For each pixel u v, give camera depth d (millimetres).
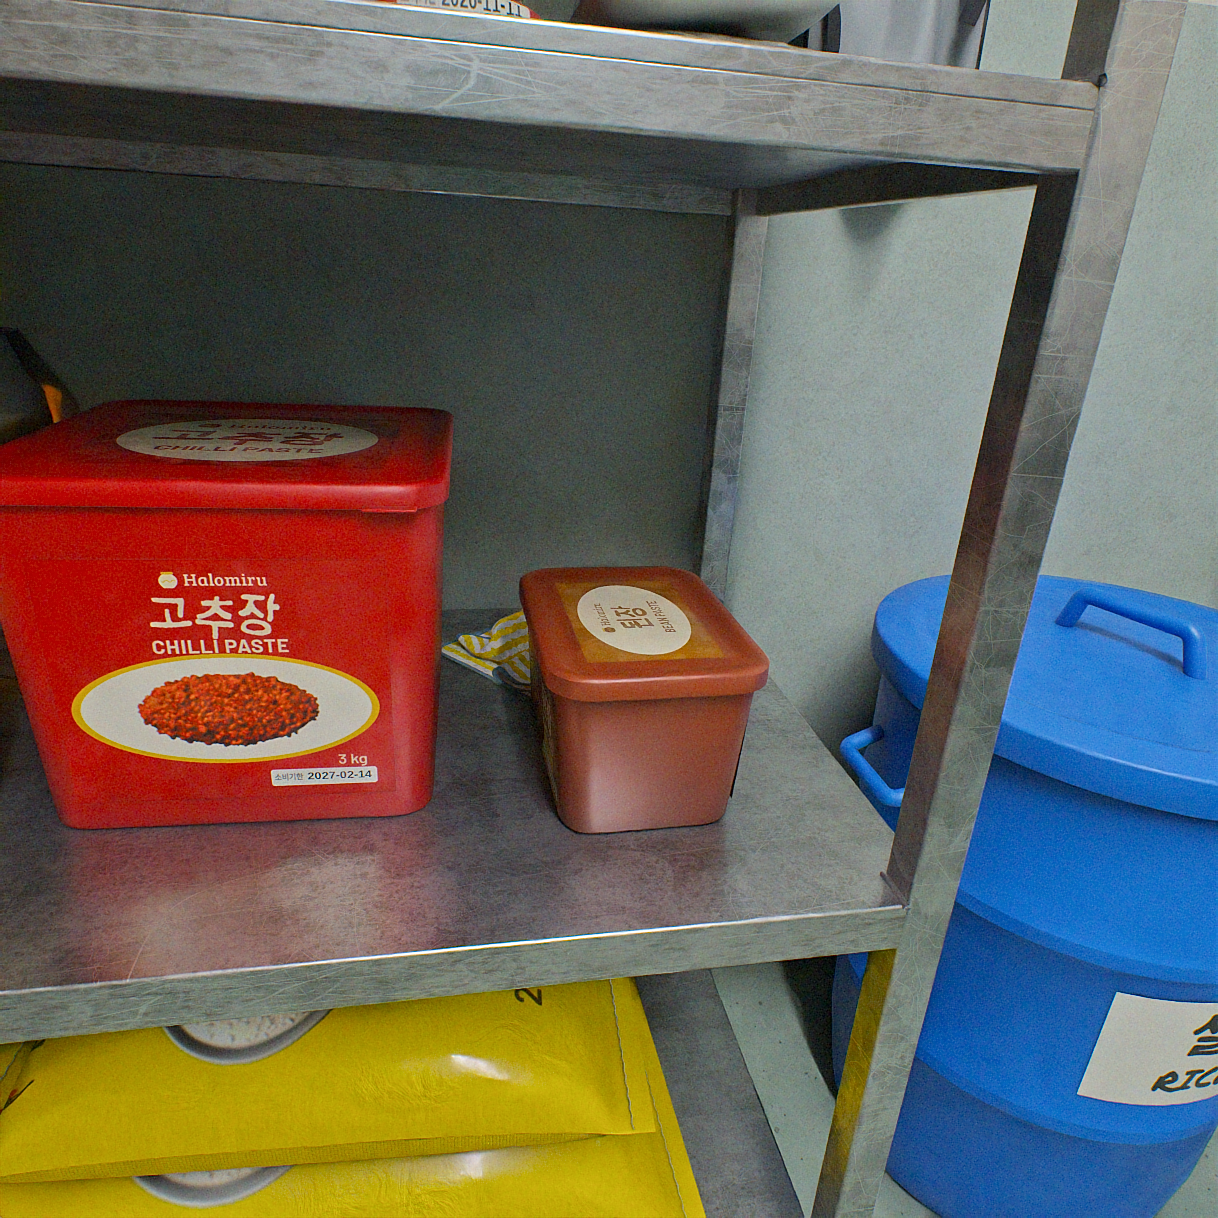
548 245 825
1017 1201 838
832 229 869
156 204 752
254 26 300
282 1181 636
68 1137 579
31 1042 669
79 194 739
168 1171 603
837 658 1068
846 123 349
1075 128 367
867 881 545
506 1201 655
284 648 515
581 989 700
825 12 522
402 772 564
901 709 818
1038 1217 841
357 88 313
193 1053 606
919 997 556
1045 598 949
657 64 328
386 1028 627
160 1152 590
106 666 502
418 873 528
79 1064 600
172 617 496
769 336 899
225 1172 635
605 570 695
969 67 800
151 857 528
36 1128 578
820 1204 658
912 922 529
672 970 509
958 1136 845
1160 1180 818
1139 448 1035
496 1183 658
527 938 483
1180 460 1053
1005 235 905
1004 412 427
